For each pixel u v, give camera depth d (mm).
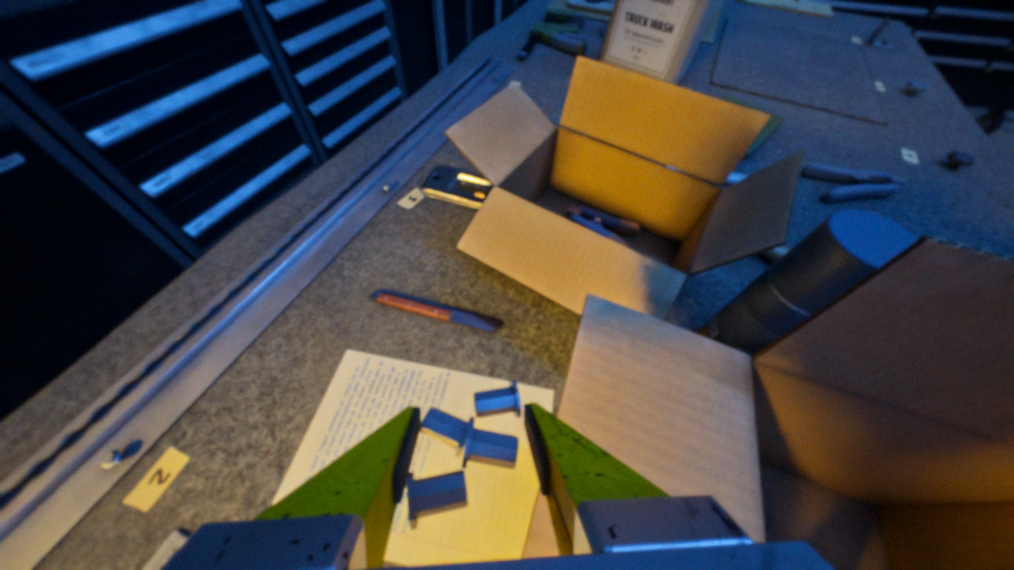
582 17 964
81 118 876
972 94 2115
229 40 1101
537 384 376
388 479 78
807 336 189
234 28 1101
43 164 847
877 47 999
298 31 1287
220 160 1206
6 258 850
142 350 379
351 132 1703
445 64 2175
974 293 143
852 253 239
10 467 311
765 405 253
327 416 347
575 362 193
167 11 947
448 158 605
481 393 115
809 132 710
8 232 837
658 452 173
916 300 154
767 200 319
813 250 263
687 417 186
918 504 289
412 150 609
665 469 169
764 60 901
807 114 754
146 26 910
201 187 1186
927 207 585
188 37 1007
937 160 670
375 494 67
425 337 403
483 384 373
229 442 330
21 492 299
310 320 409
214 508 300
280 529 54
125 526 290
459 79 777
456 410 356
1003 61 1971
